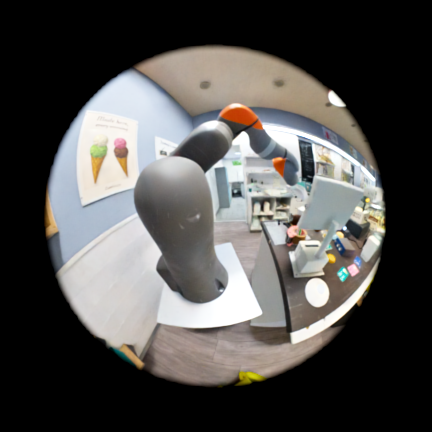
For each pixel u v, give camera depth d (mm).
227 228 2372
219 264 278
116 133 185
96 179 181
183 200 105
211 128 154
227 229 2326
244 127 220
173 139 914
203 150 186
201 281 203
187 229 118
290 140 1186
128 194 474
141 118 317
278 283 249
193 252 145
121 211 419
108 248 275
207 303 217
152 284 568
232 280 303
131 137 335
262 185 1962
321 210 127
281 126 962
